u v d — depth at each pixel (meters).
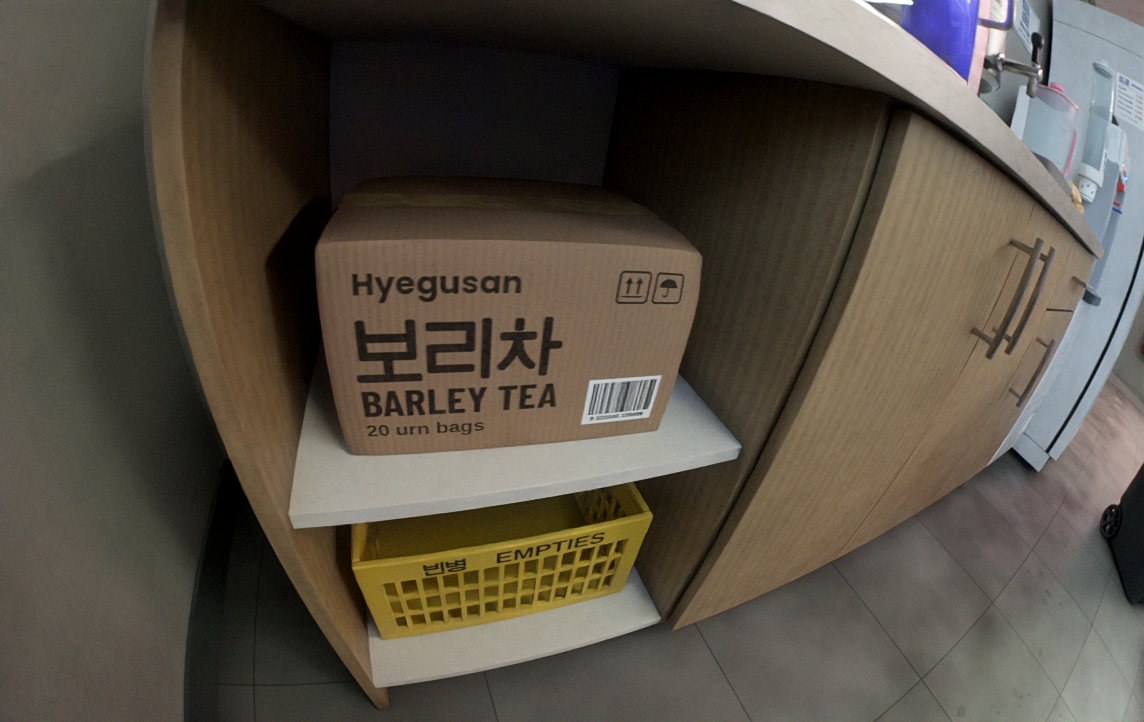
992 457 1.174
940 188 0.320
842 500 0.609
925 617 0.783
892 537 0.997
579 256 0.337
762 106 0.398
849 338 0.379
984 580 0.863
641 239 0.370
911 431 0.582
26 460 0.207
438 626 0.565
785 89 0.366
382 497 0.348
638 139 0.630
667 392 0.446
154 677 0.329
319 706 0.524
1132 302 0.826
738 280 0.465
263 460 0.274
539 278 0.337
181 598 0.484
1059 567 0.866
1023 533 1.008
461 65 0.575
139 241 0.473
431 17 0.327
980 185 0.341
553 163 0.709
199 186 0.179
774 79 0.376
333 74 0.516
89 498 0.317
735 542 0.530
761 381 0.444
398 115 0.584
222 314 0.220
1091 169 0.684
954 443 0.746
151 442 0.497
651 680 0.670
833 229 0.344
